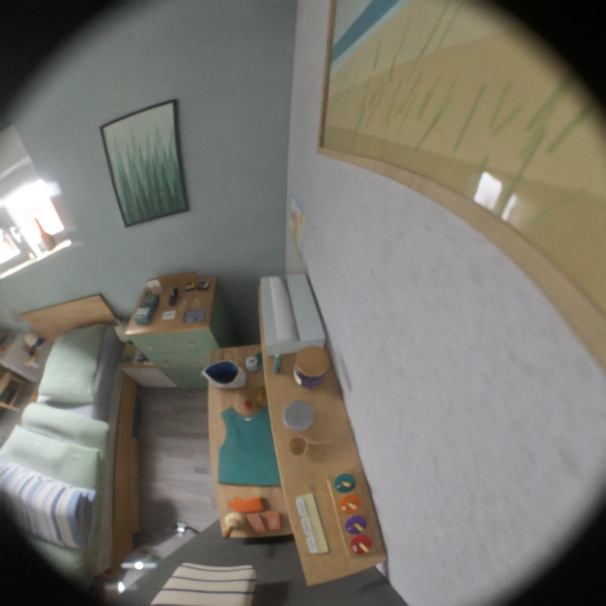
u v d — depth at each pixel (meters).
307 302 0.556
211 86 0.421
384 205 0.201
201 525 0.736
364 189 0.236
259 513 0.440
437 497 0.109
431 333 0.158
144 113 0.394
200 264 1.142
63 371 0.675
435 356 0.153
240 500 0.465
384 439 0.239
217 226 0.992
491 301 0.092
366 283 0.278
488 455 0.074
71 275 0.797
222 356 0.912
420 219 0.151
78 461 0.389
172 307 1.024
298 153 0.577
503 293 0.082
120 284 1.042
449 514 0.084
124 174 0.571
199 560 0.205
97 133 0.342
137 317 0.885
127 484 0.682
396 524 0.159
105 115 0.304
